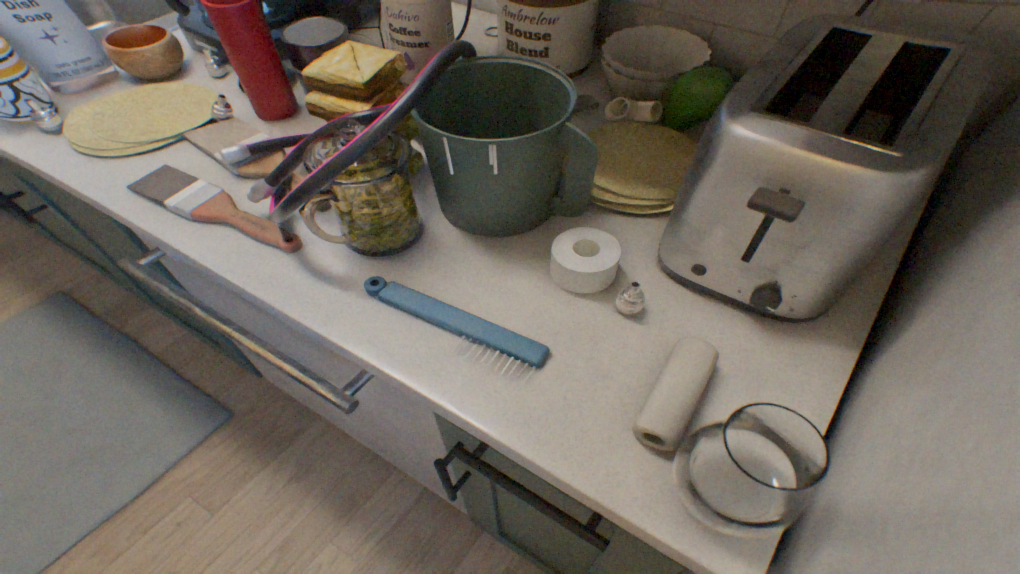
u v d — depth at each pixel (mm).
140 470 1322
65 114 752
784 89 462
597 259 523
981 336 320
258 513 1261
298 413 1419
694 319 522
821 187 396
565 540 793
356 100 551
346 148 461
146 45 828
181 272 925
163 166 665
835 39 515
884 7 636
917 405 343
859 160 385
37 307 1642
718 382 479
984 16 604
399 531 1232
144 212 627
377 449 1186
